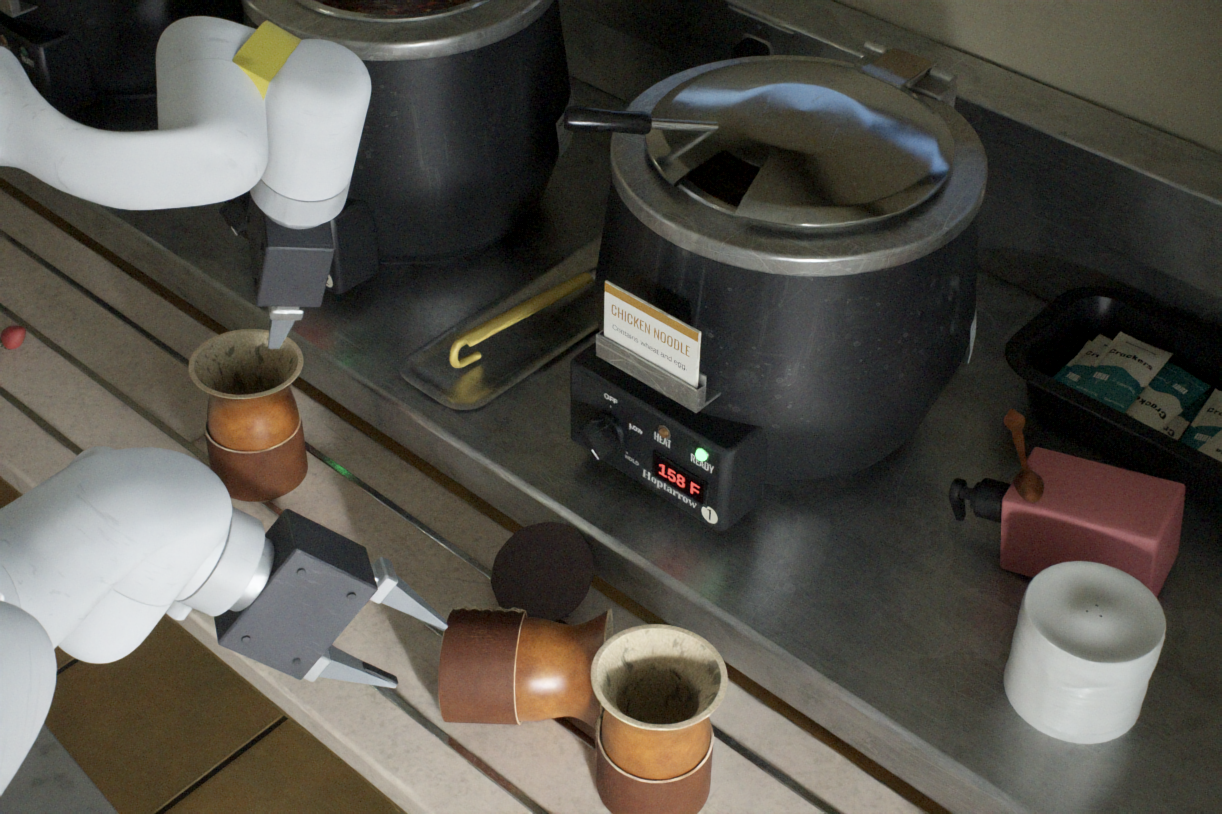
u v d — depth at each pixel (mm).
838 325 1292
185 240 1729
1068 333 1567
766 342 1302
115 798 2277
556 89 1637
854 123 1334
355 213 1588
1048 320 1537
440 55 1508
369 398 1566
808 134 1320
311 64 1195
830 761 1311
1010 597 1362
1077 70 1560
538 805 1275
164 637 2496
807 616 1344
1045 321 1536
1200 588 1372
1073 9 1531
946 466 1480
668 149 1332
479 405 1528
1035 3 1555
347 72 1202
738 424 1351
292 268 1303
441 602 1434
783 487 1457
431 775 1297
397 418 1549
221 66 1166
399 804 1308
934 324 1338
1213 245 1462
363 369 1574
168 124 1147
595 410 1419
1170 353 1530
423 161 1565
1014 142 1552
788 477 1416
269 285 1314
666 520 1425
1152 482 1335
